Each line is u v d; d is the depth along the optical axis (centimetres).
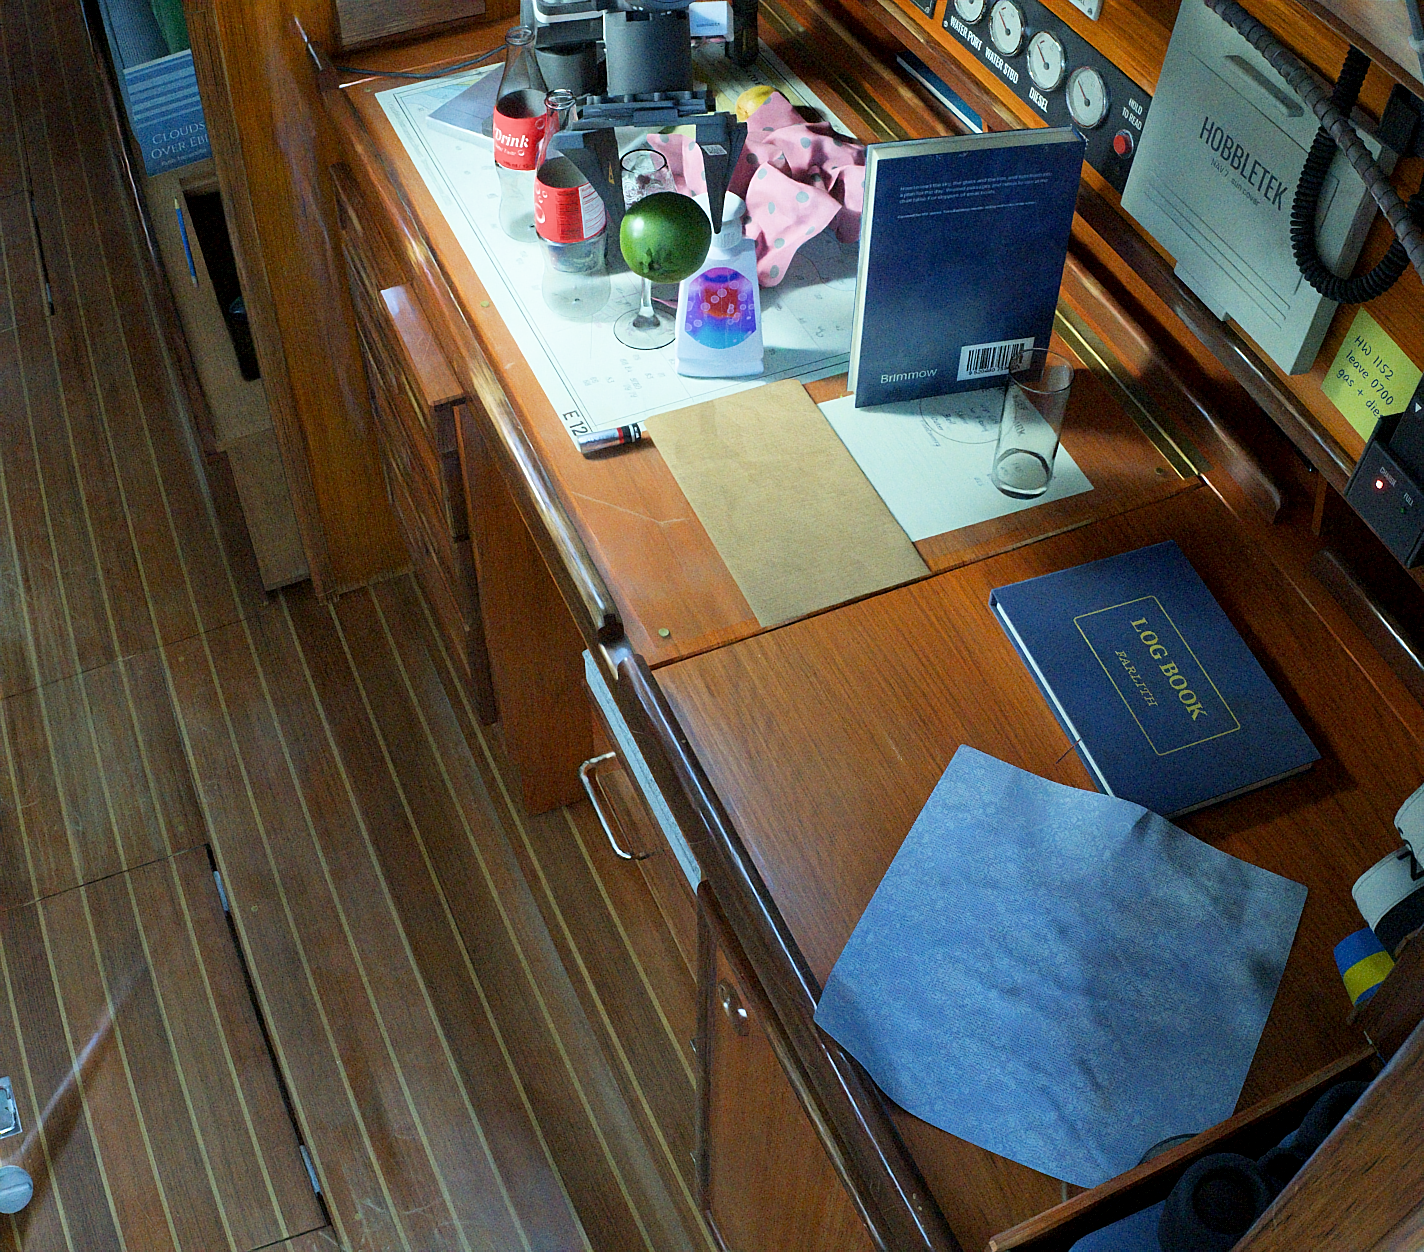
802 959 97.2
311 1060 183.8
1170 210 109.9
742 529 122.4
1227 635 114.8
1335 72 94.9
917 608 118.2
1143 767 107.3
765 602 117.8
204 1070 182.4
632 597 118.4
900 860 104.4
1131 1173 64.7
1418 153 86.7
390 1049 185.2
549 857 202.6
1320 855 104.8
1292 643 116.6
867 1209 96.0
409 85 163.4
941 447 128.9
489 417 127.8
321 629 225.4
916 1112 93.0
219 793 207.5
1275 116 97.5
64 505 240.5
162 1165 174.4
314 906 197.2
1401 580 121.0
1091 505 125.2
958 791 107.8
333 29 165.5
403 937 194.8
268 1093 180.9
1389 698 113.4
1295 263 99.5
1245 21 76.0
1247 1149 69.8
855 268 143.6
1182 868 103.9
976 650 115.7
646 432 129.5
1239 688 111.7
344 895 198.3
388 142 156.3
